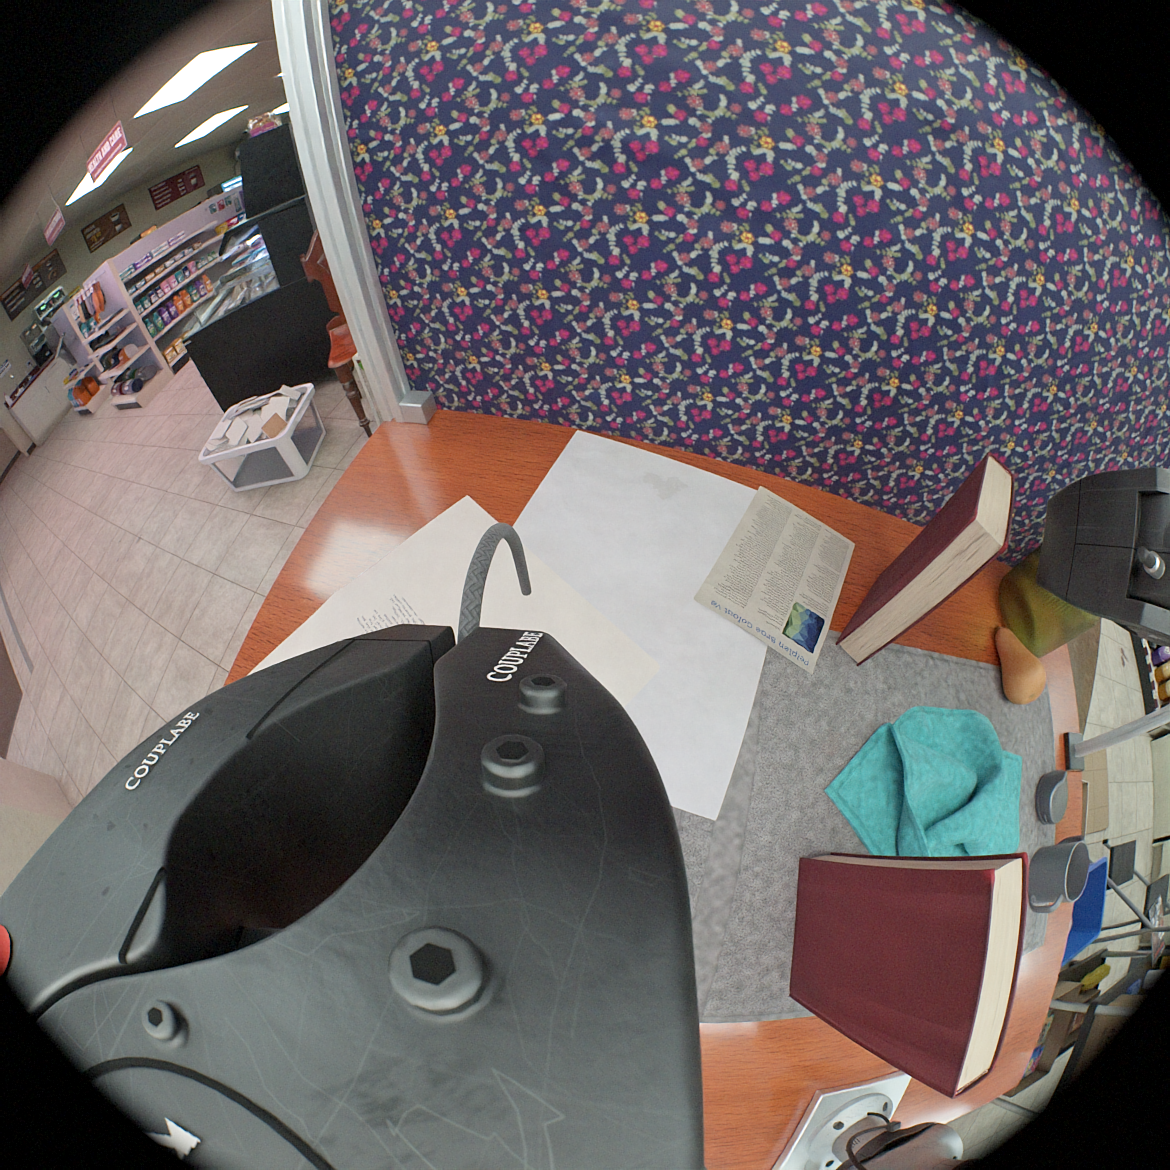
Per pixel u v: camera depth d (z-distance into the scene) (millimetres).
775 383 410
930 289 242
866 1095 138
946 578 259
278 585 434
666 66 151
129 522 1510
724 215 268
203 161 2739
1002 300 204
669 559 456
